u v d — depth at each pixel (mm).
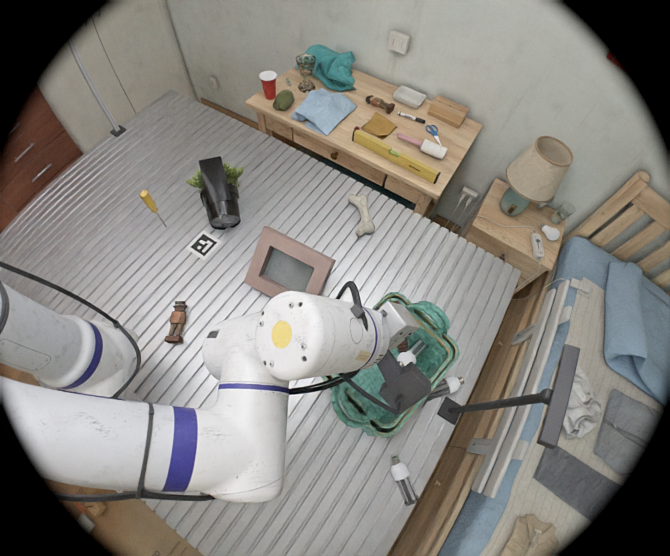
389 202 1227
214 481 331
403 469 785
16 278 1022
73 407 277
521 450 874
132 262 1069
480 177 1634
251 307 1026
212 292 1030
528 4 914
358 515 770
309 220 1173
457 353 811
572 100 1086
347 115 1375
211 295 1026
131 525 1256
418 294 1057
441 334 813
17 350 429
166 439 310
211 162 1067
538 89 1137
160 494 307
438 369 793
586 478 952
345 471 817
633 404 1052
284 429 404
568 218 1493
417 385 446
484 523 906
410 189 1302
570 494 930
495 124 1364
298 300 333
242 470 347
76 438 259
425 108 1426
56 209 1159
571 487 941
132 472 282
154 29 1871
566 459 984
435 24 1169
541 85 1118
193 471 316
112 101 1926
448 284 1079
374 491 807
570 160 1150
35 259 1055
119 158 1287
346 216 1188
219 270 1067
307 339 316
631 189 1123
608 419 1048
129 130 1378
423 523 1191
